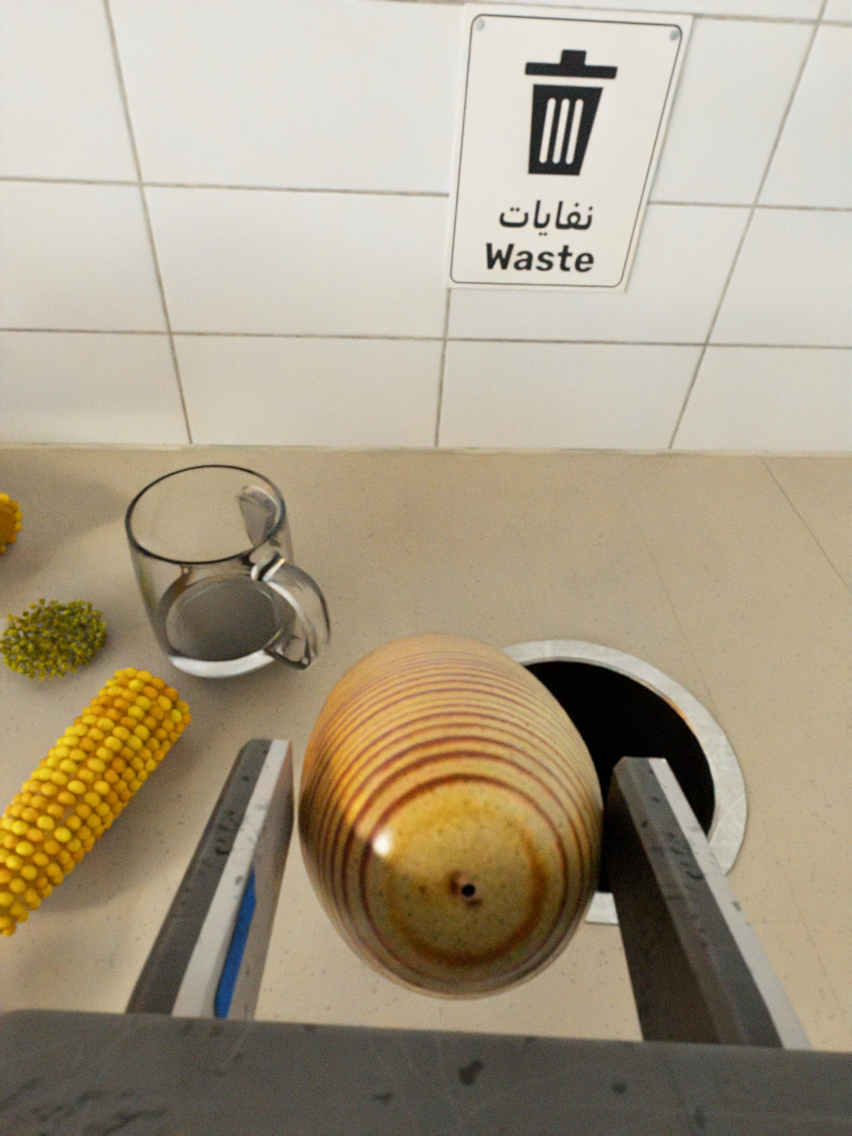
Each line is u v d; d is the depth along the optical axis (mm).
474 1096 63
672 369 571
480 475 590
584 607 489
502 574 508
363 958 117
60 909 334
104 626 442
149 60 416
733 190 482
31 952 321
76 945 324
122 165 452
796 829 381
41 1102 61
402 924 109
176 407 571
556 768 119
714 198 484
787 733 424
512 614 481
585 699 479
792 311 543
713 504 578
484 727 119
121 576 489
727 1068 66
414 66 425
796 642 476
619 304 532
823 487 602
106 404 565
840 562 535
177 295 510
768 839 376
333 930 334
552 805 113
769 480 605
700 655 464
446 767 113
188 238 484
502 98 435
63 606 454
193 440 592
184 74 421
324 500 557
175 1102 62
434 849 109
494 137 449
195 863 101
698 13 415
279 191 467
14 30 403
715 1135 61
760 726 427
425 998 316
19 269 492
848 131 461
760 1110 63
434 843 109
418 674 137
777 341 559
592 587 504
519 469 599
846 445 632
